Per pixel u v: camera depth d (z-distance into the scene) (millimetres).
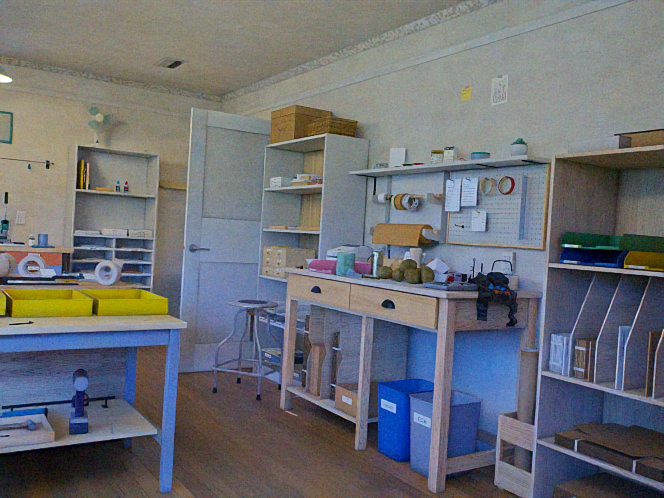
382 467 3069
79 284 3140
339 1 3692
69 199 5666
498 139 3390
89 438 2547
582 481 2586
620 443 2416
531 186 3165
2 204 5521
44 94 5657
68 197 5709
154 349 5651
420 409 2999
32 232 5664
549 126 3116
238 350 5032
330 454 3208
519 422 2799
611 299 2593
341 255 3457
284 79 5443
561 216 2573
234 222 4959
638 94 2732
